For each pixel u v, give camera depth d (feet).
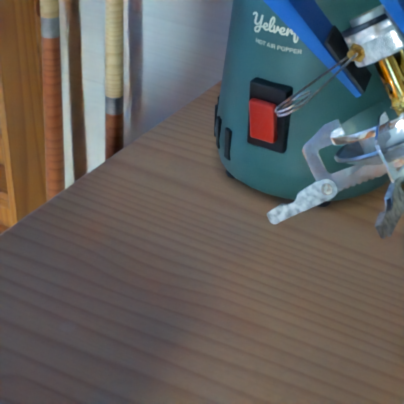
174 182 2.712
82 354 2.114
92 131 4.303
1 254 2.416
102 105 4.197
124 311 2.238
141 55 3.948
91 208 2.595
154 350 2.128
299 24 1.507
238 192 2.673
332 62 1.531
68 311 2.235
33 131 4.302
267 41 2.434
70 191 2.665
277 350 2.134
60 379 2.047
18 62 4.073
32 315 2.221
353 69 1.548
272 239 2.488
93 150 4.356
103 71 4.101
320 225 2.545
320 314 2.240
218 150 2.778
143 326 2.195
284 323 2.211
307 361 2.106
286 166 2.549
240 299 2.281
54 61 3.906
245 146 2.596
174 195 2.656
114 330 2.182
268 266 2.391
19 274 2.349
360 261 2.414
